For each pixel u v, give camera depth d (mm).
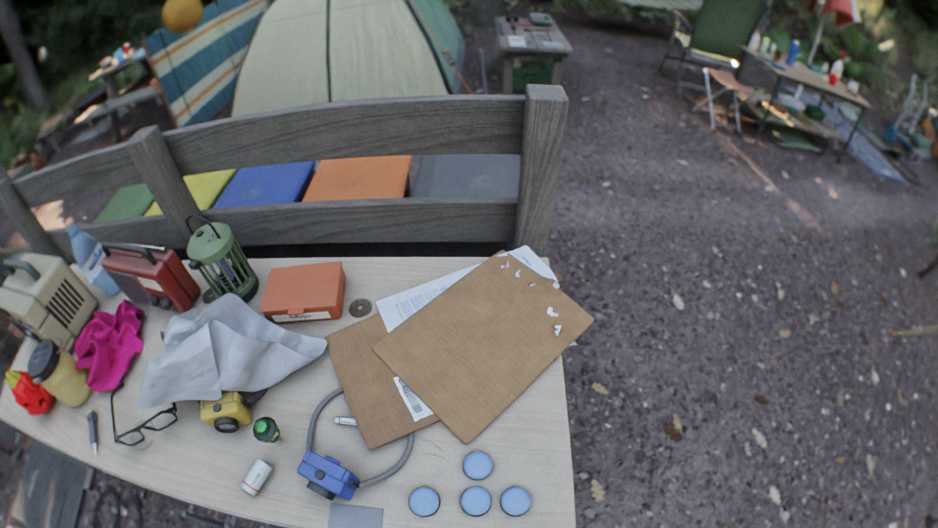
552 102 540
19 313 455
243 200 1041
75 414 498
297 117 625
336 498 455
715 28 2322
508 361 574
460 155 1126
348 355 588
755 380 1242
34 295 483
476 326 614
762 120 2262
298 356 545
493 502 452
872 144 2761
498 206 777
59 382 455
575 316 633
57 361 454
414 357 581
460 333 606
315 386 560
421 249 1029
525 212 708
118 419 503
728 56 2527
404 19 2203
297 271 654
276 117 622
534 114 558
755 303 1476
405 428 506
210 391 475
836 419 1081
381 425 507
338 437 510
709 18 2272
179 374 444
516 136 654
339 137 660
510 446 499
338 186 1051
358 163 1121
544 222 724
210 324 480
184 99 2218
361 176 1076
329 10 2192
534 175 645
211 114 2731
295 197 1062
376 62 2334
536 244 769
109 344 586
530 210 704
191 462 471
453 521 437
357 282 688
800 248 1688
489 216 798
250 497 447
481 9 3950
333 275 646
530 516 438
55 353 453
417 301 652
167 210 706
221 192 1136
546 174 642
